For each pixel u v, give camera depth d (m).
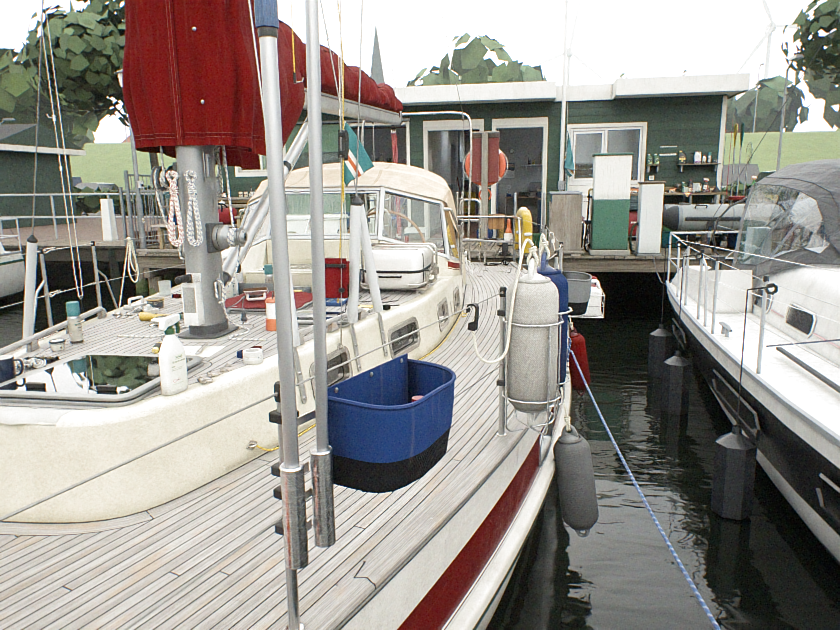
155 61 2.897
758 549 3.776
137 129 3.043
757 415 4.038
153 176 3.083
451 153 17.495
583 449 3.303
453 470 2.406
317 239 1.245
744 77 10.991
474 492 2.131
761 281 6.051
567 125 12.191
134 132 3.050
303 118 12.995
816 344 4.668
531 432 2.879
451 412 1.567
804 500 3.556
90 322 3.524
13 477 2.082
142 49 2.885
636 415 5.970
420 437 1.412
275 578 1.757
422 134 12.667
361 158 3.116
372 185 5.026
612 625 3.141
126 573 1.791
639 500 4.371
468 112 12.447
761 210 9.222
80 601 1.673
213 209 3.112
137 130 3.044
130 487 2.114
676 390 5.935
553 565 3.639
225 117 2.924
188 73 2.883
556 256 3.855
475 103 12.395
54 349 2.880
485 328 4.786
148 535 1.985
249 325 3.388
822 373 4.149
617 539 3.896
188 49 2.865
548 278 2.314
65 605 1.658
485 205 9.647
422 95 11.918
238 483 2.324
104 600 1.675
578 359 5.622
